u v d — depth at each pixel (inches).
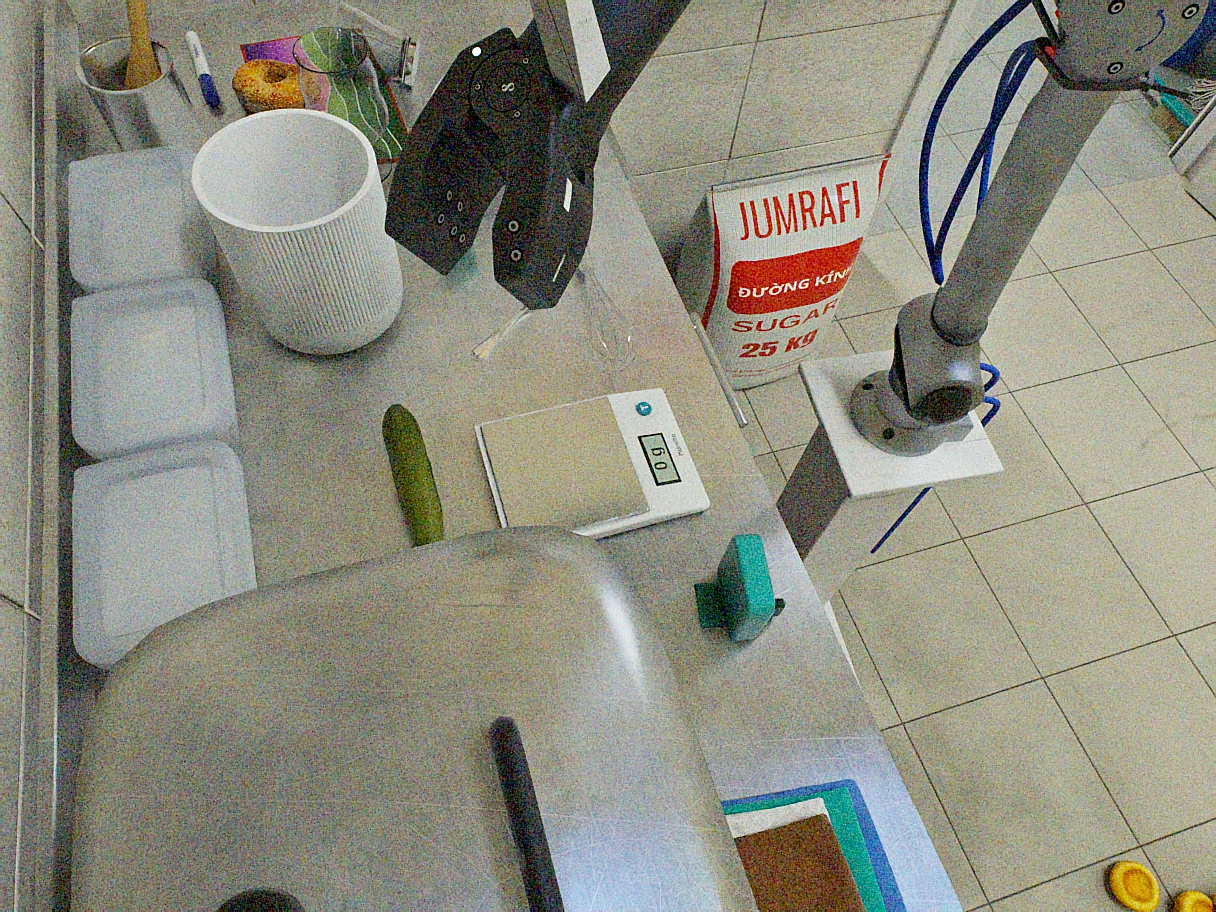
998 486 70.71
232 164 29.14
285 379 31.98
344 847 14.46
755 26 56.56
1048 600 65.75
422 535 27.85
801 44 58.98
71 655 24.83
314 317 29.88
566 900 14.26
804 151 68.14
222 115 39.10
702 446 31.59
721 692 26.94
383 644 16.35
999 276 26.37
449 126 17.61
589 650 16.59
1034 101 21.86
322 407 31.45
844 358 36.19
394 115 39.71
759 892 23.21
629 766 15.54
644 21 17.66
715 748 26.05
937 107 25.47
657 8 17.70
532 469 29.44
